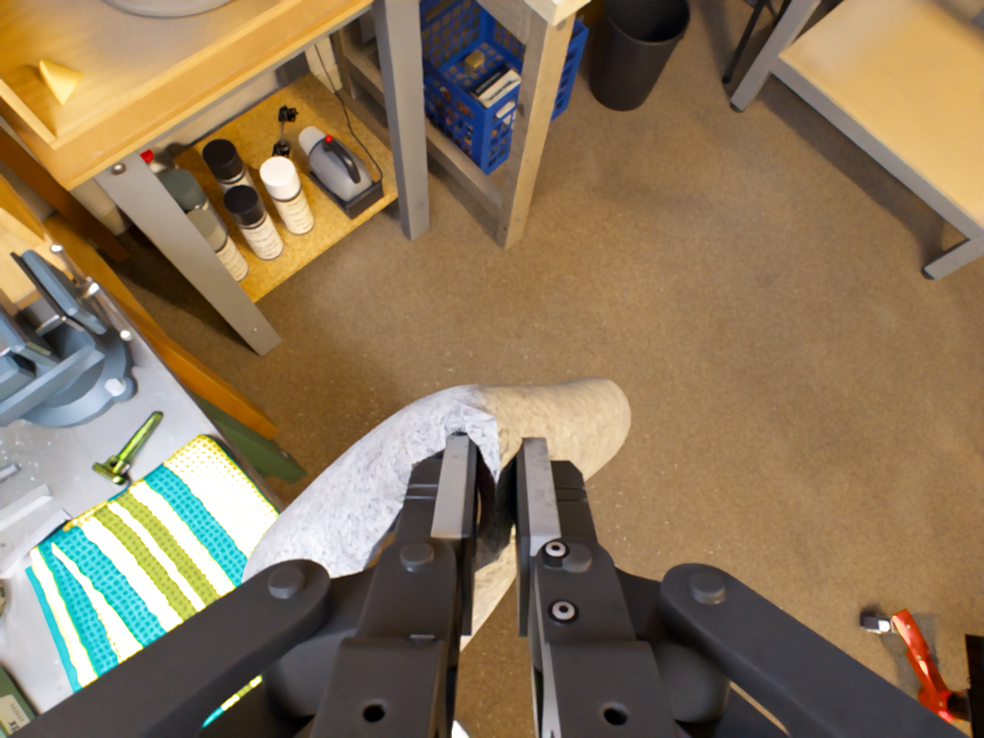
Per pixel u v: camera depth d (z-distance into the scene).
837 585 1.422
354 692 0.067
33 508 0.544
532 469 0.121
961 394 1.585
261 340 1.420
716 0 1.919
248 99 1.530
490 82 1.755
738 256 1.658
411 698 0.066
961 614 1.422
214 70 0.768
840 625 1.396
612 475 1.460
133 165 0.805
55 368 0.520
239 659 0.077
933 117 1.544
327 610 0.089
